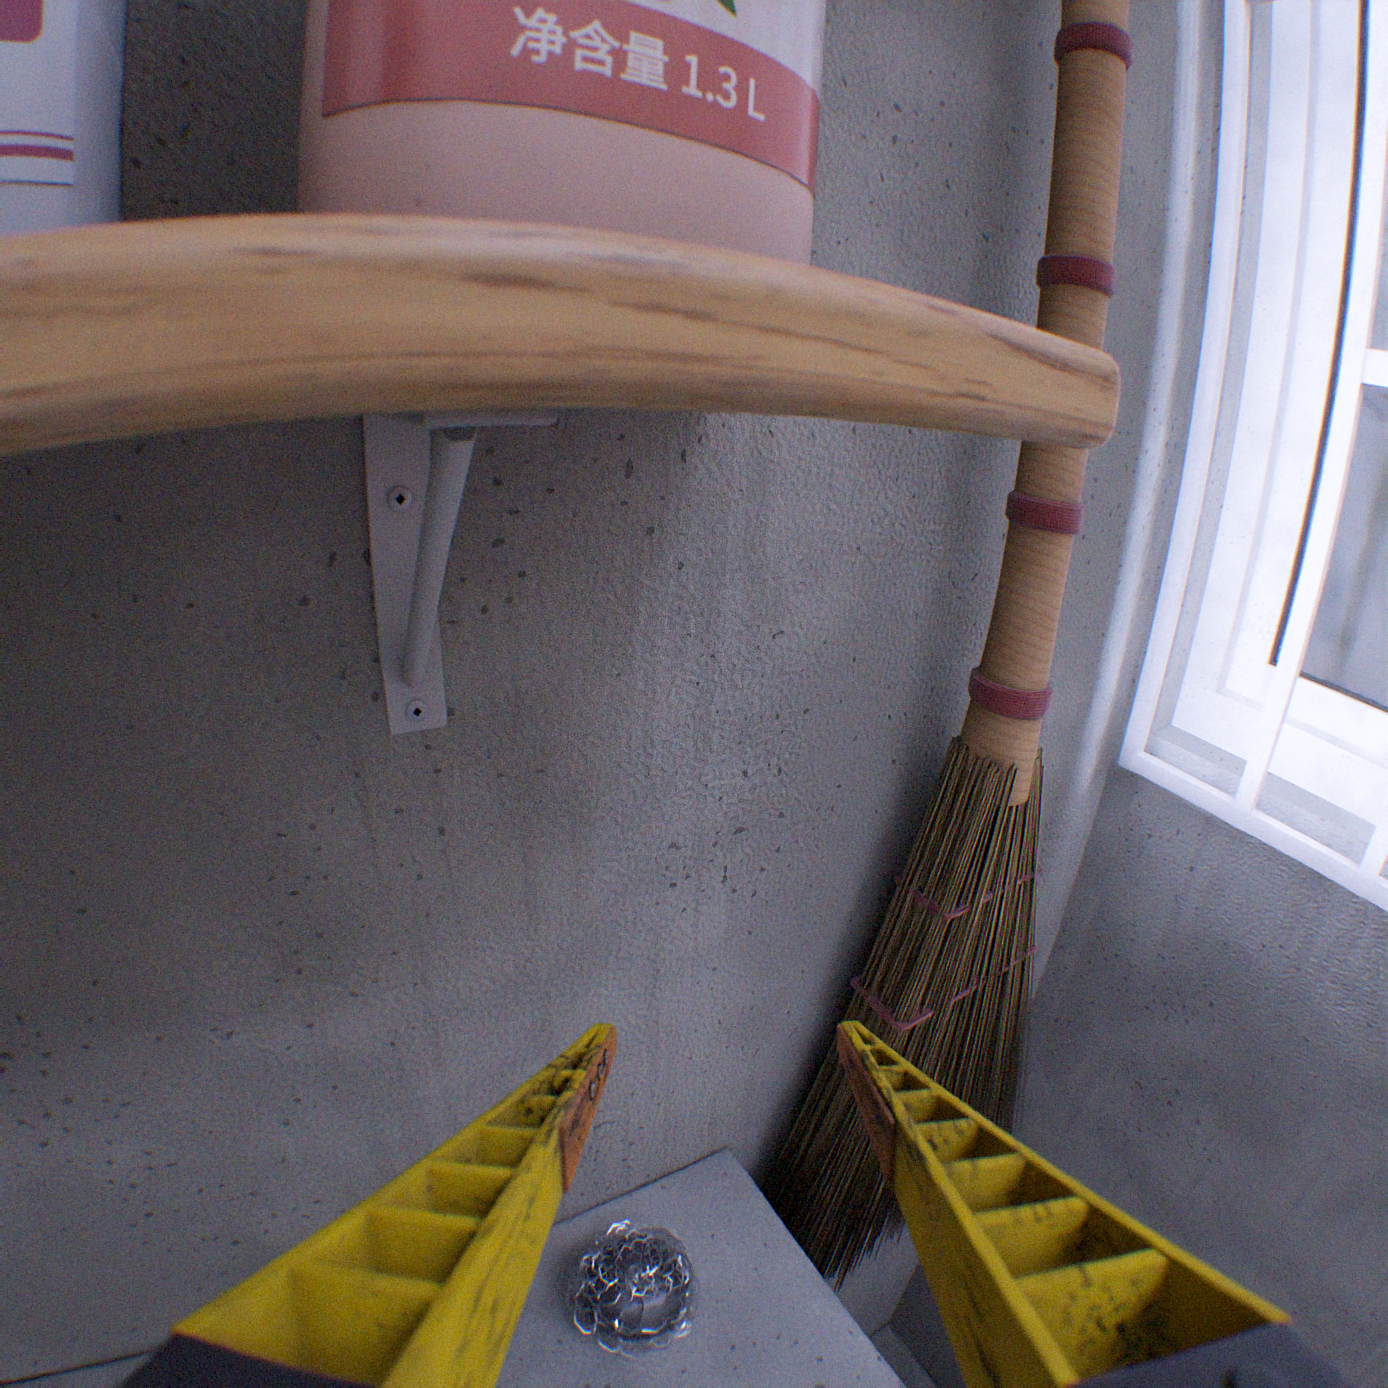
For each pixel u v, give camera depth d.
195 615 0.195
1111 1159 0.586
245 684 0.210
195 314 0.052
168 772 0.204
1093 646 0.482
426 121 0.094
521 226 0.066
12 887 0.181
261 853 0.230
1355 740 0.426
